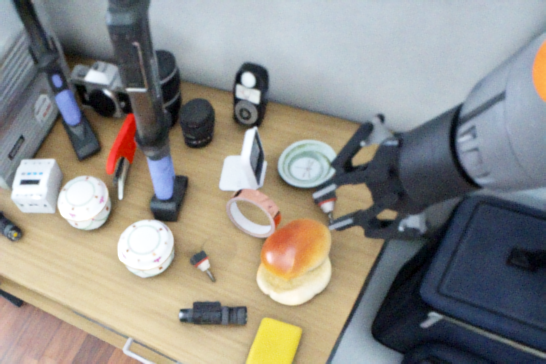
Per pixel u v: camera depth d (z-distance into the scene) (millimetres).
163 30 700
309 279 599
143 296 666
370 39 554
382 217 618
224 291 639
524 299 537
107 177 747
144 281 673
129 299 670
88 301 685
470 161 289
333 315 593
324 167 650
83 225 701
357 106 651
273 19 593
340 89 639
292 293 595
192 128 678
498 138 263
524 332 529
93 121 791
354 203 634
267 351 577
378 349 793
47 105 765
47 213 754
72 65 845
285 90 689
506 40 482
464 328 578
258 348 581
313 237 573
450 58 527
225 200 683
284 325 583
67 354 1547
